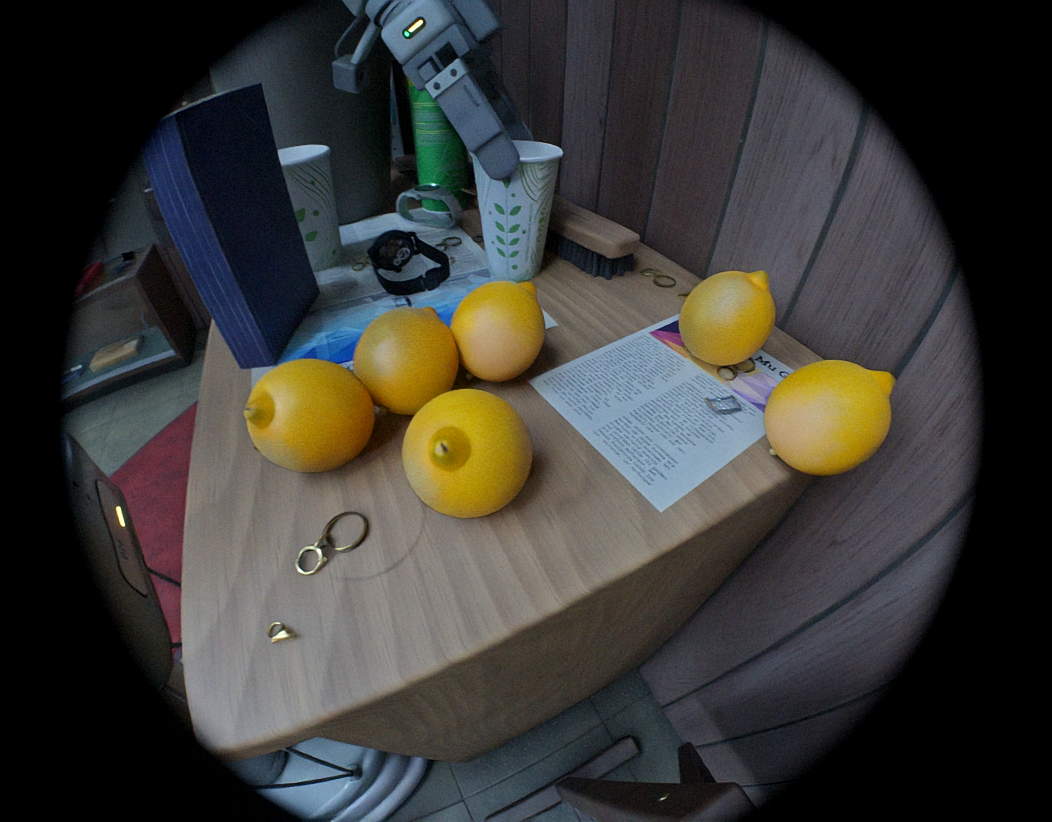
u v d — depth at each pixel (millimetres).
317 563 188
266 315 282
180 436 1394
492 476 167
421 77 259
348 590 180
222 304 253
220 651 156
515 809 670
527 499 215
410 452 171
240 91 225
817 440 191
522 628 171
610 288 377
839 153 242
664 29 323
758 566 448
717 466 230
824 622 376
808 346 318
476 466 163
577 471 228
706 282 266
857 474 308
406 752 336
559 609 177
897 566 291
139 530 1111
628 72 384
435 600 178
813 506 358
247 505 210
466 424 166
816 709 407
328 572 185
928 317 227
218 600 173
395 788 660
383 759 611
